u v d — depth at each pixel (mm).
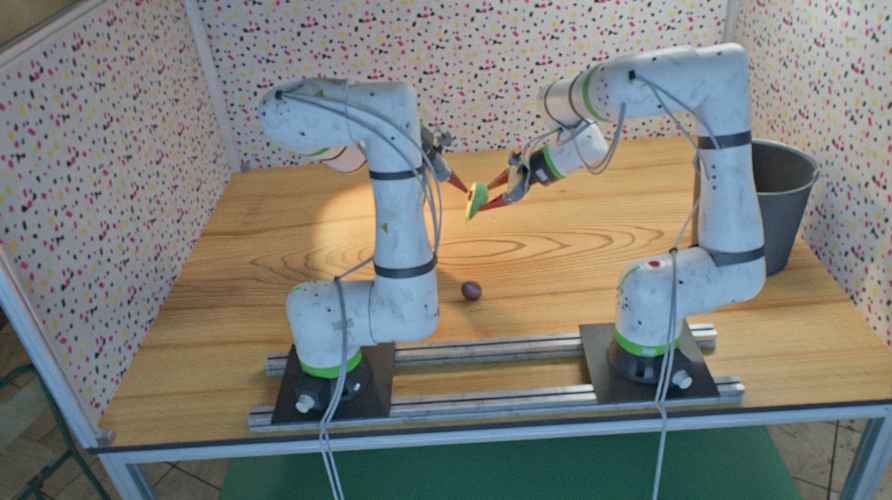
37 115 1401
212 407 1553
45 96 1432
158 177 1924
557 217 2104
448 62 2341
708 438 2199
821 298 1695
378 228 1324
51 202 1427
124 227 1717
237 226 2213
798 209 1670
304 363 1444
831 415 1462
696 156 1795
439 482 2142
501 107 2433
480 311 1759
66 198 1480
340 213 2230
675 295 1313
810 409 1437
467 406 1440
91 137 1596
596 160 1731
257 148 2513
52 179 1436
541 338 1596
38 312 1359
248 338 1744
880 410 1461
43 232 1393
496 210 2167
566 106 1555
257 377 1622
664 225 2020
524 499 2067
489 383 1545
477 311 1760
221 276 1984
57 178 1453
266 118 1240
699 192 1751
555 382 1532
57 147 1461
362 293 1369
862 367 1496
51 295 1404
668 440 2205
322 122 1230
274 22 2260
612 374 1474
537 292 1805
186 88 2163
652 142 2472
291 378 1543
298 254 2048
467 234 2065
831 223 1744
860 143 1590
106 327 1602
